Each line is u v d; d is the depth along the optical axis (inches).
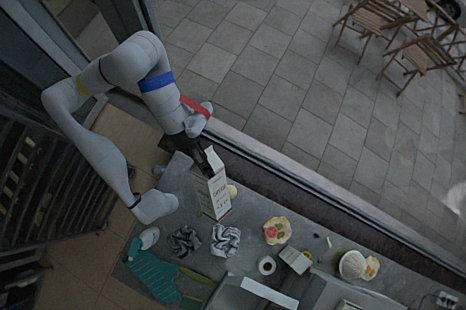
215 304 34.89
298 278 32.29
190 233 36.56
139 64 12.16
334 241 38.88
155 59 13.65
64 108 17.35
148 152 73.23
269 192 60.14
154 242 33.70
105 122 73.69
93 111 69.35
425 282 39.82
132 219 68.73
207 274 35.98
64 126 18.18
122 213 68.74
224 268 36.43
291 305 25.26
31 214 31.06
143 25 23.02
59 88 16.98
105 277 63.95
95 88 15.03
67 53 47.95
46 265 61.72
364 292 29.30
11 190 31.25
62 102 17.11
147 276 34.07
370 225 60.20
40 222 37.08
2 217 29.98
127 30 25.15
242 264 36.82
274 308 33.14
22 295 53.36
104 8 21.12
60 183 35.61
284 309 30.40
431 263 60.32
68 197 45.48
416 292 39.19
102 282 63.46
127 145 72.98
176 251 35.54
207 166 19.86
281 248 37.89
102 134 72.82
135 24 22.99
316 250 38.31
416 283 39.63
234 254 35.86
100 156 20.53
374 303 25.00
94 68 13.72
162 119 16.25
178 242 35.30
